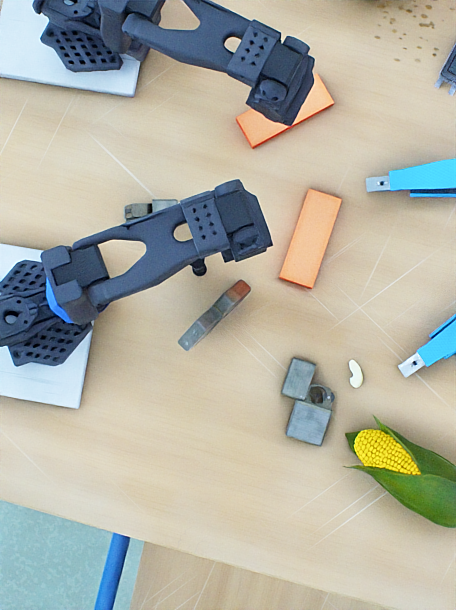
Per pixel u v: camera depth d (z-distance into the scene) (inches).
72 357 69.28
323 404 68.96
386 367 69.60
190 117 70.42
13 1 70.29
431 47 70.43
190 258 59.92
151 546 81.04
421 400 69.49
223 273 69.97
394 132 70.23
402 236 69.94
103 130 70.44
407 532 69.15
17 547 99.17
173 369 69.75
